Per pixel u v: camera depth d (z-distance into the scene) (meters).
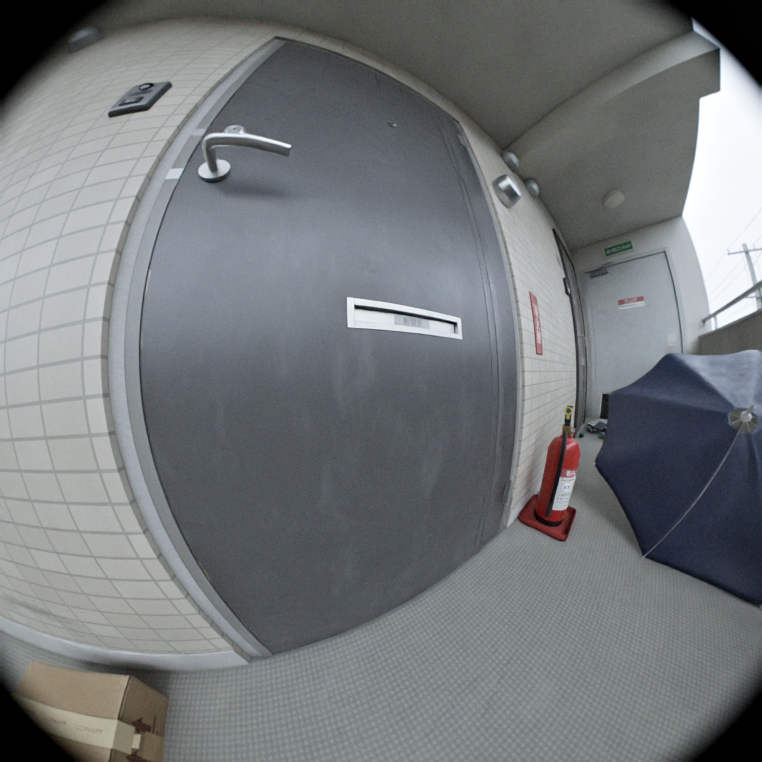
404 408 0.291
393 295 0.273
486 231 0.414
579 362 1.086
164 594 0.099
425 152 0.301
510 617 0.235
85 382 0.076
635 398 0.438
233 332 0.174
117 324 0.101
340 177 0.212
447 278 0.329
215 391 0.168
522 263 0.529
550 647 0.132
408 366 0.291
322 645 0.214
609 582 0.194
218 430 0.170
